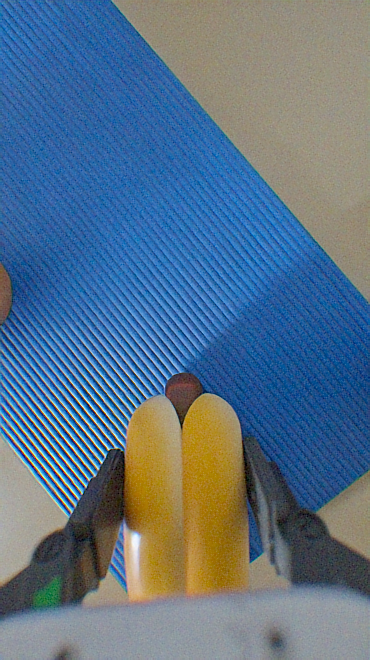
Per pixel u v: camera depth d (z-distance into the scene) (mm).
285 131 137
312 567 60
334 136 136
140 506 92
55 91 137
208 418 102
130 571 94
